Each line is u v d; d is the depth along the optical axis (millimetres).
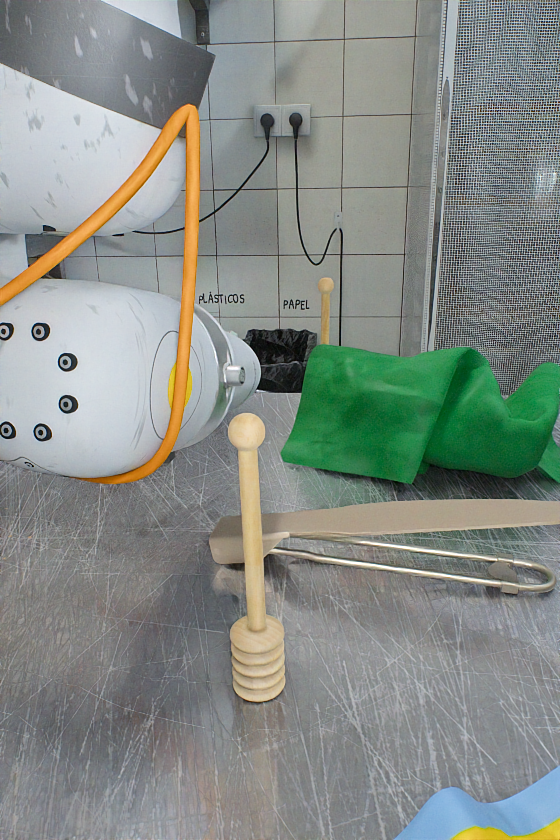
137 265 2119
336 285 2090
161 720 233
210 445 471
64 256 211
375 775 210
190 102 206
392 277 2067
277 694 241
